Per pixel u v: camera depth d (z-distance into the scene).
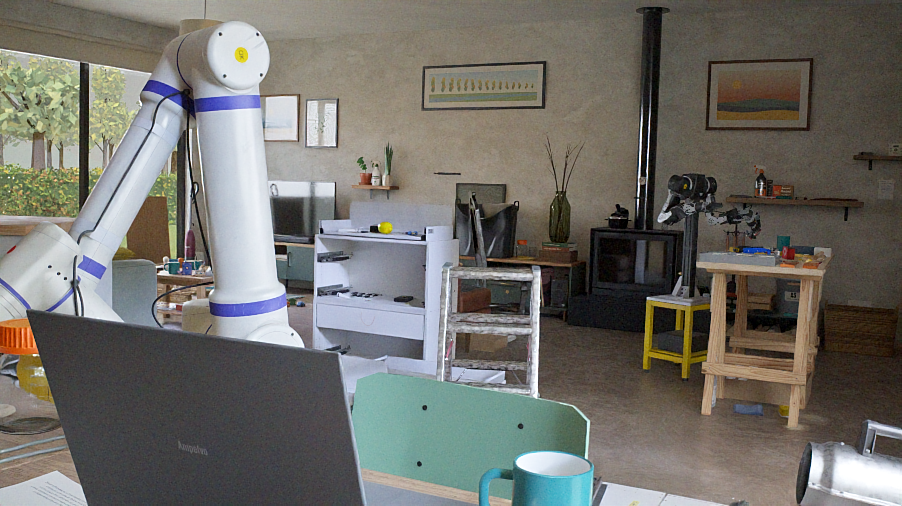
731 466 3.408
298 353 0.649
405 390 1.339
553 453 0.901
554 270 7.458
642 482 3.198
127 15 7.546
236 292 1.664
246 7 7.100
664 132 6.934
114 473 0.821
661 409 4.290
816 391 4.761
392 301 4.997
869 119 6.206
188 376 0.716
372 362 4.345
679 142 6.882
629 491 3.040
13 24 6.633
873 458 2.430
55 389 0.812
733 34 6.631
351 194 8.420
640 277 6.656
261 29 8.132
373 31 8.094
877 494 2.368
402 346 5.243
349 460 0.669
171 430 0.755
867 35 6.176
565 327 6.770
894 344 6.200
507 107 7.556
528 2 6.612
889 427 2.439
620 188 7.136
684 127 6.856
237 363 0.683
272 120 8.818
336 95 8.438
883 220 6.201
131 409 0.769
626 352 5.790
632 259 7.028
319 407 0.661
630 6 6.620
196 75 1.613
